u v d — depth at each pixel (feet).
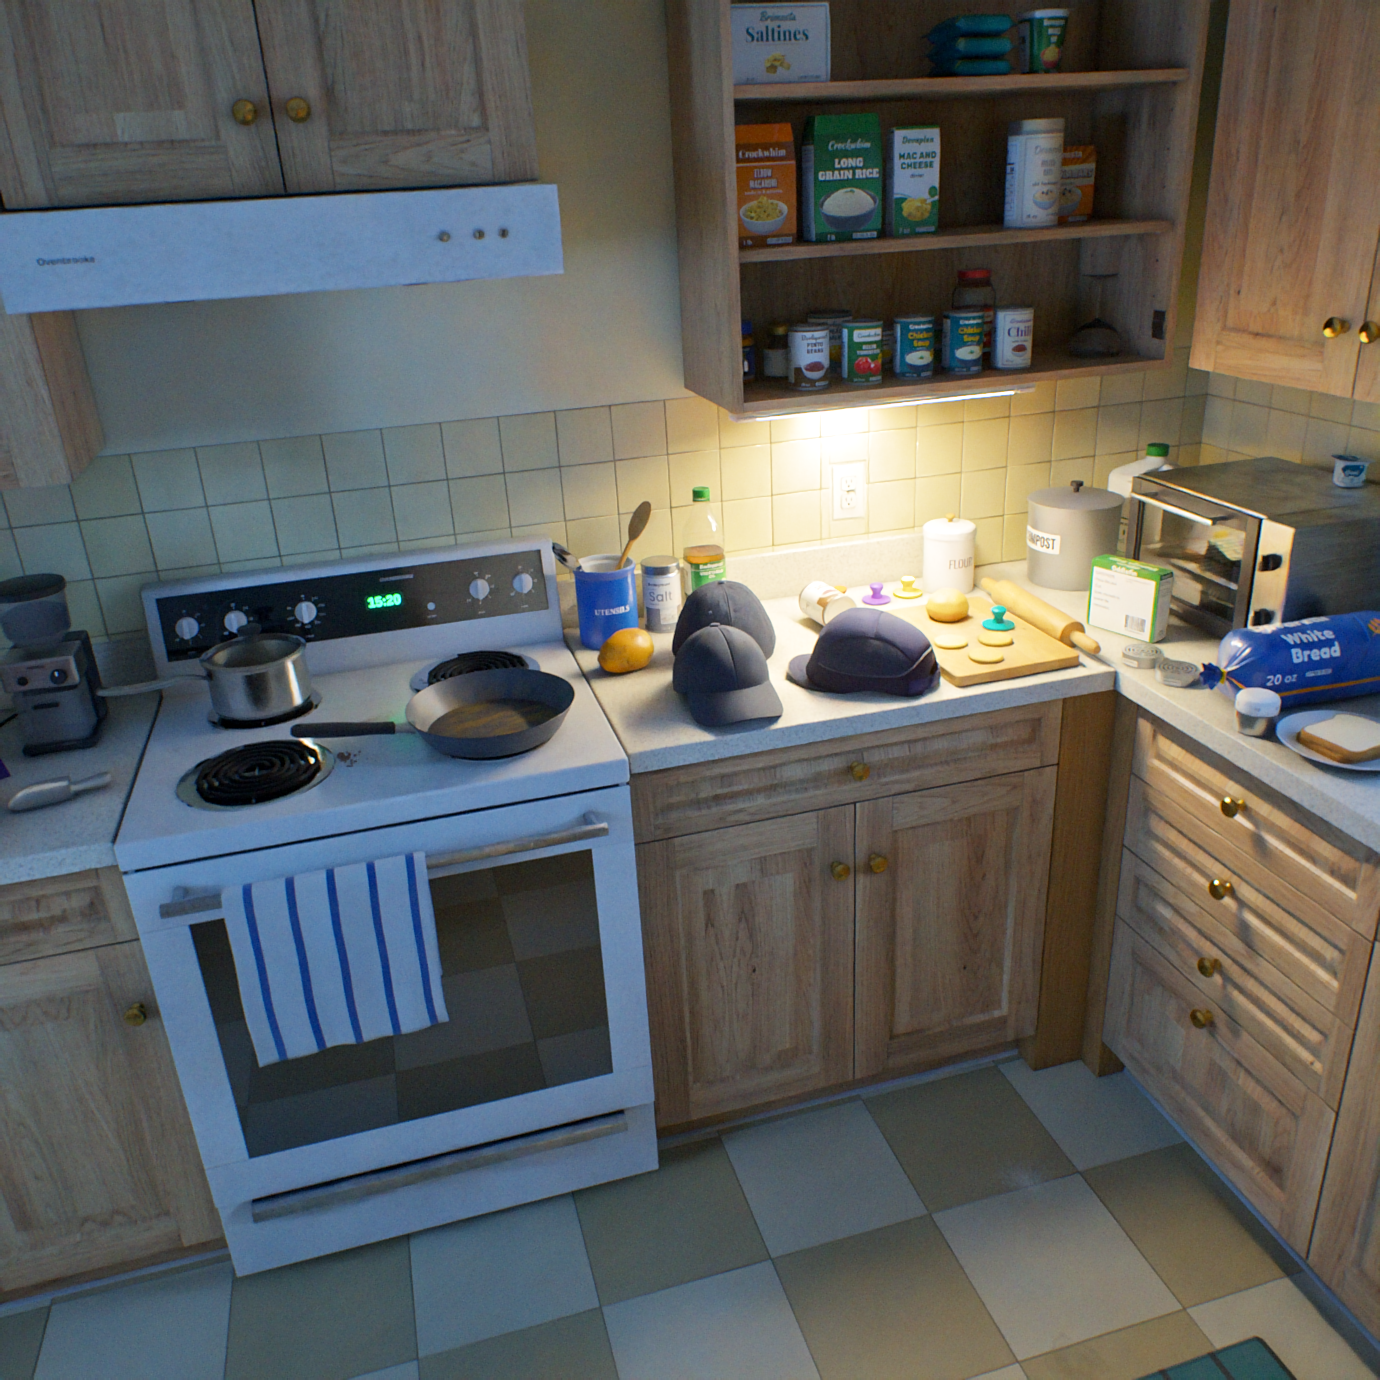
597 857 6.252
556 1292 6.649
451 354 7.188
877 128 6.635
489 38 5.692
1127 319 7.632
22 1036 5.934
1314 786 5.498
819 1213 7.061
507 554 7.522
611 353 7.450
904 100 7.202
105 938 5.861
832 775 6.715
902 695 6.643
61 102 5.331
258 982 5.728
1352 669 6.192
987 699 6.692
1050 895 7.505
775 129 6.499
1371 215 5.900
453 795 5.905
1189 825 6.584
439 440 7.347
